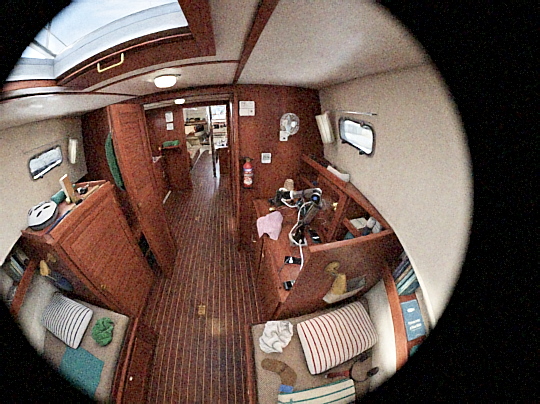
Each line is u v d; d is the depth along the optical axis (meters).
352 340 0.480
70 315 0.587
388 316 0.502
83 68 0.278
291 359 0.551
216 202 3.225
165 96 1.173
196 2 0.147
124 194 1.672
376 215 0.602
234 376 0.777
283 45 0.380
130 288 1.145
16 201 0.488
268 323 0.757
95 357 0.459
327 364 0.426
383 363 0.290
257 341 0.691
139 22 0.230
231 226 2.558
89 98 0.705
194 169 5.028
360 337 0.474
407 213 0.394
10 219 0.423
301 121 1.326
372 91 0.475
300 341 0.640
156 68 0.557
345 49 0.298
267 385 0.437
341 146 1.013
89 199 0.840
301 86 1.118
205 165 5.316
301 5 0.156
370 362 0.360
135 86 0.794
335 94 0.872
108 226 1.014
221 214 2.860
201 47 0.360
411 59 0.160
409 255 0.343
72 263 0.626
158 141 3.206
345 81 0.677
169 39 0.284
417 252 0.299
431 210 0.252
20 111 0.297
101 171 1.521
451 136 0.137
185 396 0.592
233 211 2.924
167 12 0.225
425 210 0.283
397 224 0.464
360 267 0.595
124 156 1.031
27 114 0.382
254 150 1.469
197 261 1.960
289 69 0.666
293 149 1.461
